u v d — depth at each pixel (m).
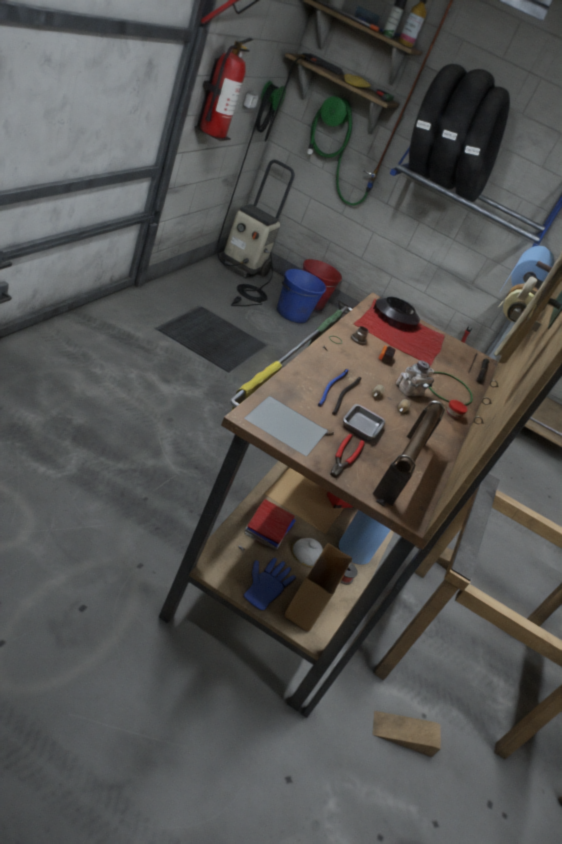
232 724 2.043
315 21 4.013
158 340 3.548
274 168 4.508
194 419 3.133
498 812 2.145
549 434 4.003
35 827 1.651
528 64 3.679
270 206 4.637
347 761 2.089
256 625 2.063
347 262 4.587
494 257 4.191
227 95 3.383
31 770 1.742
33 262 3.014
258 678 2.197
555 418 4.212
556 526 2.536
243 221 4.387
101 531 2.425
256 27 3.541
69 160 2.857
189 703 2.044
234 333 3.921
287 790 1.949
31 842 1.625
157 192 3.629
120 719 1.929
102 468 2.669
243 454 1.804
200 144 3.683
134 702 1.983
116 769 1.821
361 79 3.909
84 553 2.324
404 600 2.723
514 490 3.707
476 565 3.072
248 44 3.563
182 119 3.369
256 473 2.994
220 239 4.612
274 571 2.196
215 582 2.079
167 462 2.835
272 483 2.547
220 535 2.239
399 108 4.037
